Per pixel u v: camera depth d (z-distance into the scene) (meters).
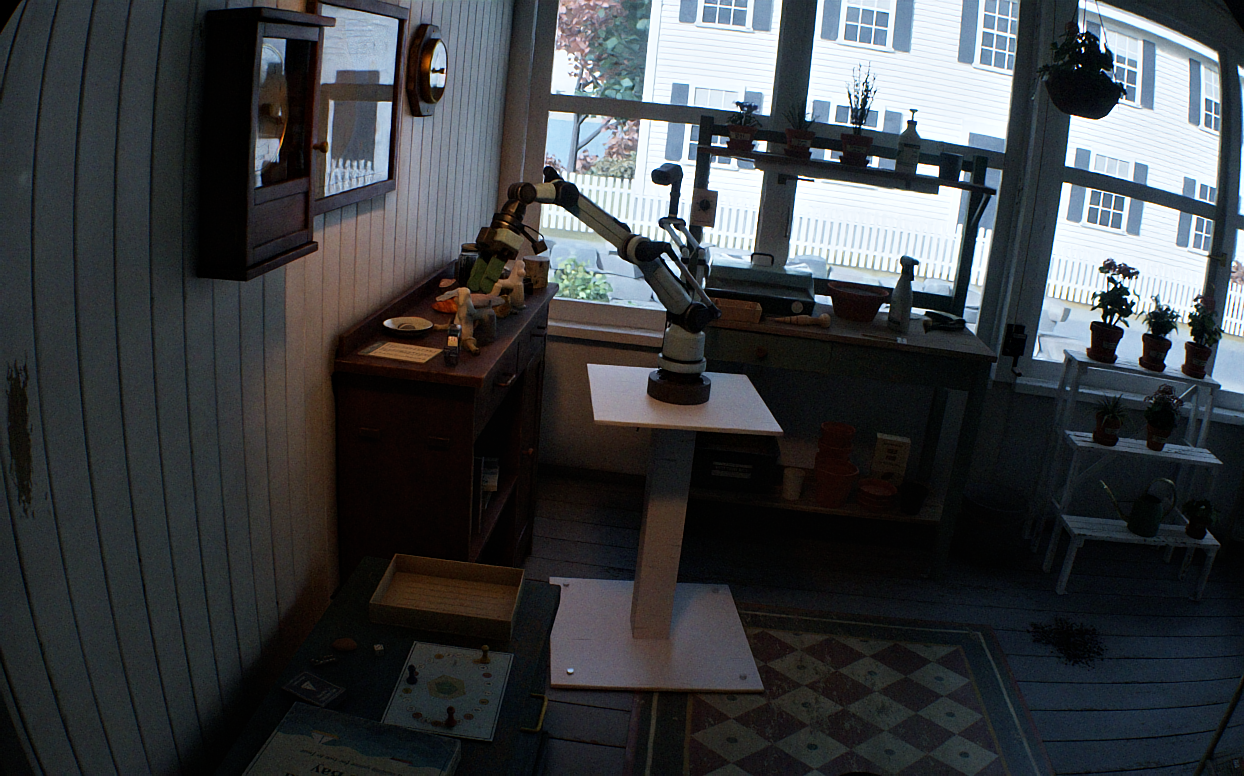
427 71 2.088
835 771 2.076
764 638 2.628
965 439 2.876
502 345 2.049
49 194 0.863
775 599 2.851
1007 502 3.277
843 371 2.852
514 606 1.733
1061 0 2.796
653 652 2.493
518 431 2.515
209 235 1.240
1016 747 2.166
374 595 1.713
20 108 0.758
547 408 3.529
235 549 1.491
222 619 1.453
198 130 1.187
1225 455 3.311
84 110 0.895
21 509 0.877
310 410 1.782
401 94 1.986
